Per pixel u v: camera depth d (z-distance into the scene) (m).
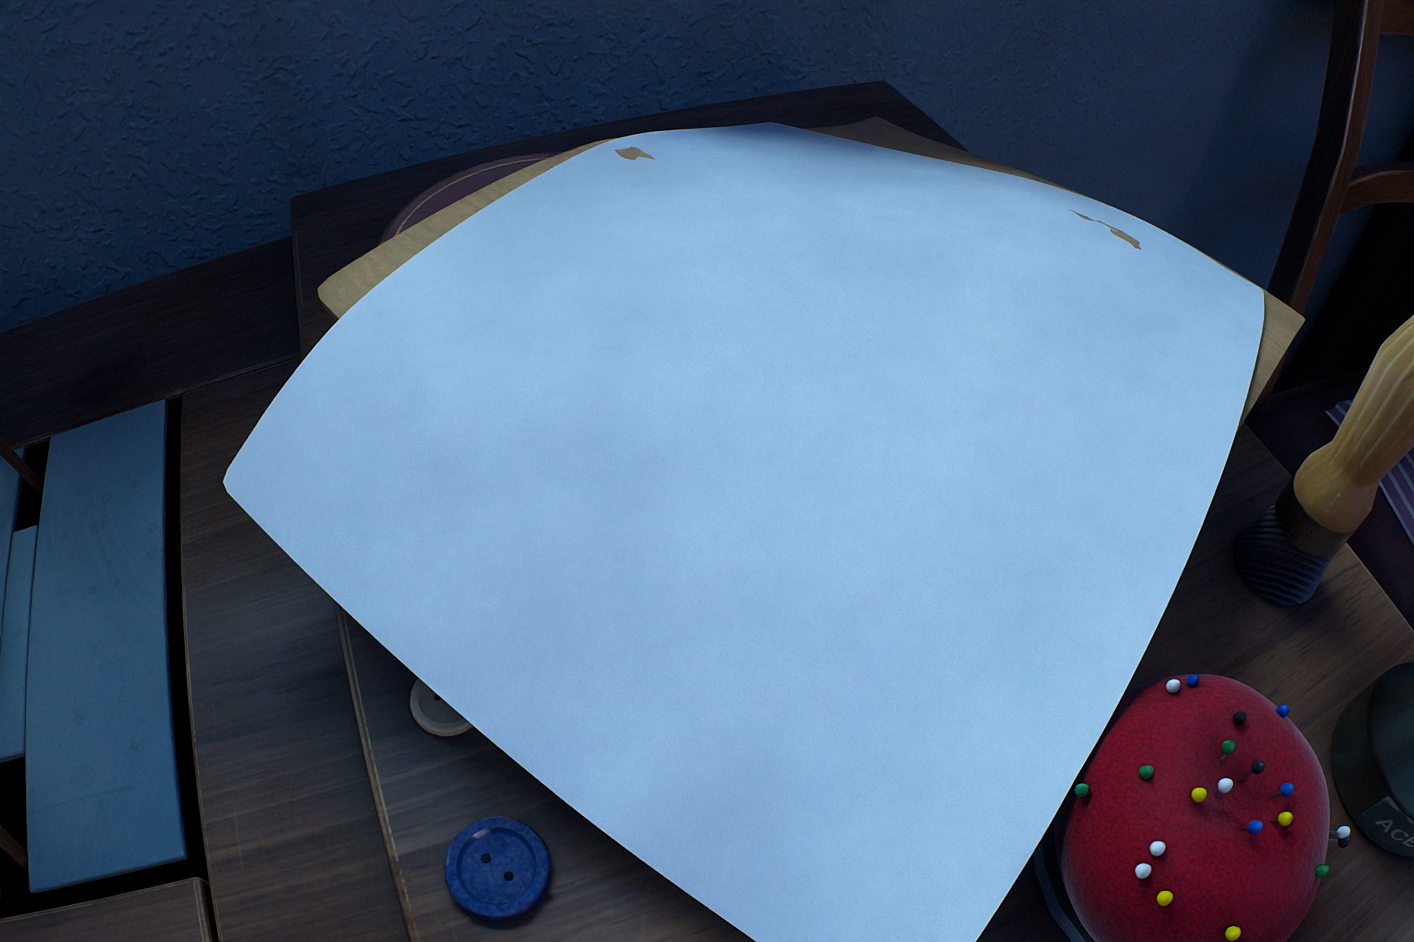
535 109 0.441
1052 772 0.170
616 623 0.197
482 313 0.230
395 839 0.189
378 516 0.209
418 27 0.383
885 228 0.255
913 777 0.179
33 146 0.335
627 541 0.204
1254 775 0.159
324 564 0.208
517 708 0.192
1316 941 0.166
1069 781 0.167
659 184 0.271
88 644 0.234
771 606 0.197
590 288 0.236
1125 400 0.214
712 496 0.208
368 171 0.428
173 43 0.336
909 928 0.164
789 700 0.189
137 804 0.203
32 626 0.236
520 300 0.233
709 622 0.196
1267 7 0.565
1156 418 0.210
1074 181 0.636
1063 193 0.296
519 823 0.190
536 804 0.197
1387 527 0.626
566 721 0.190
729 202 0.265
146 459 0.282
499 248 0.246
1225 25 0.566
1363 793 0.180
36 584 0.246
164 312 0.341
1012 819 0.168
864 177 0.286
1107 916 0.154
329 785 0.216
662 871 0.177
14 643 0.232
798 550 0.202
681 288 0.238
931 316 0.231
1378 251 0.874
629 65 0.442
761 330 0.230
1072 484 0.202
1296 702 0.210
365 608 0.203
